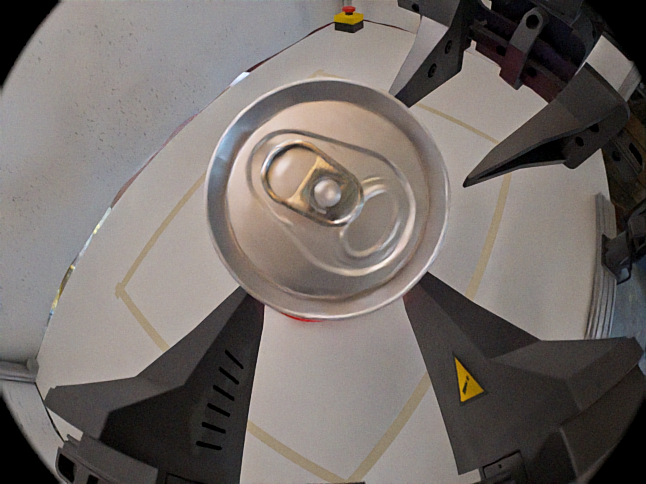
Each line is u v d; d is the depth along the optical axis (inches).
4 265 7.55
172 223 14.35
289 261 2.15
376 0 21.74
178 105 16.90
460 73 19.15
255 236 2.14
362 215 2.16
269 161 2.09
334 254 2.17
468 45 3.95
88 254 14.10
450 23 3.03
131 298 12.55
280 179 2.15
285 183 2.15
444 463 8.18
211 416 2.06
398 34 22.96
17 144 6.28
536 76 3.02
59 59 6.16
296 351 11.10
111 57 9.52
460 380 2.07
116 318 12.07
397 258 2.15
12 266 8.33
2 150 5.28
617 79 9.44
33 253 10.15
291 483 8.38
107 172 14.39
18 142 6.30
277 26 19.40
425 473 8.09
